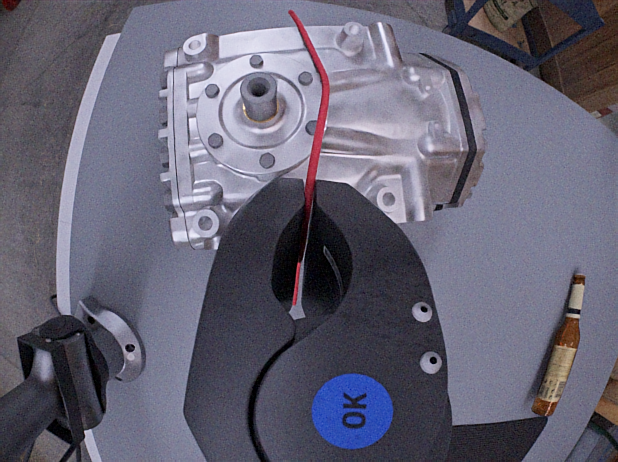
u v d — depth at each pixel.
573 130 0.313
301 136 0.157
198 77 0.165
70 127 1.074
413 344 0.067
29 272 1.091
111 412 0.315
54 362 0.168
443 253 0.315
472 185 0.205
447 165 0.187
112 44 0.302
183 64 0.167
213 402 0.054
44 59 1.051
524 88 0.310
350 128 0.175
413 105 0.177
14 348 1.102
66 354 0.191
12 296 1.093
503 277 0.317
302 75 0.152
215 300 0.072
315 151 0.133
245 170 0.155
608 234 0.320
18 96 1.054
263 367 0.062
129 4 1.056
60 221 0.309
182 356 0.314
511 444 0.325
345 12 0.304
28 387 0.139
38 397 0.141
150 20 0.299
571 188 0.316
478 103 0.177
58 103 1.067
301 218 0.114
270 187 0.120
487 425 0.321
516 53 0.849
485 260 0.316
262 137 0.157
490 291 0.317
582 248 0.319
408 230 0.313
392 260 0.088
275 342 0.066
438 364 0.062
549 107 0.311
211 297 0.073
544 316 0.321
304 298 0.152
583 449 0.542
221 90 0.152
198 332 0.065
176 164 0.163
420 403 0.056
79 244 0.308
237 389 0.057
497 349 0.320
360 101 0.174
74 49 1.057
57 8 1.035
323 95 0.148
